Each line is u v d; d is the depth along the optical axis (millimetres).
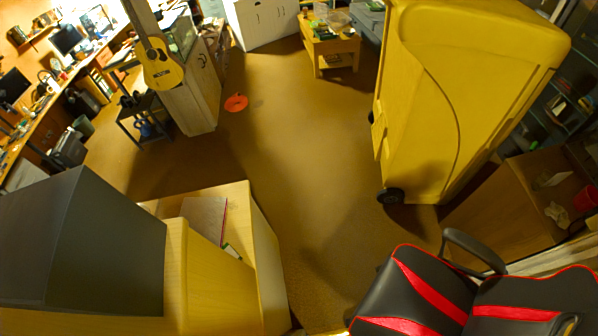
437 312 765
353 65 2384
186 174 1836
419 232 1418
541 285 479
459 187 1268
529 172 731
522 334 444
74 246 138
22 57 1621
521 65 559
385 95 1389
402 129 988
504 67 587
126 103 1652
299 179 1721
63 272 120
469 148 976
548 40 443
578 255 446
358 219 1513
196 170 1850
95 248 162
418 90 772
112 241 188
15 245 120
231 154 1911
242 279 520
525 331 441
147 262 237
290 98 2255
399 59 1024
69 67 2196
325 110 2116
